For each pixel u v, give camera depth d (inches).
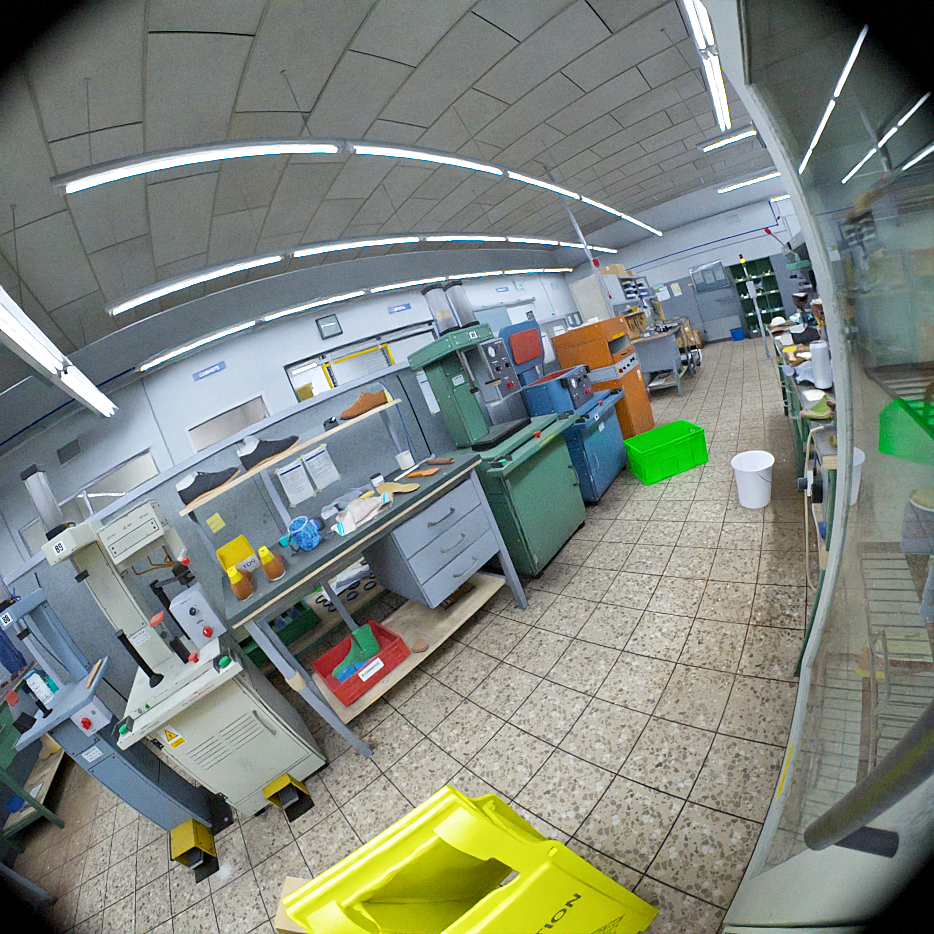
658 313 210.20
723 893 11.39
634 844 21.01
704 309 252.99
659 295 278.37
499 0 33.44
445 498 58.40
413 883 10.39
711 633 42.73
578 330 109.30
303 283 167.71
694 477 86.43
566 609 65.15
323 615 82.73
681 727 32.04
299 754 41.85
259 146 41.57
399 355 288.90
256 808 35.02
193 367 132.88
